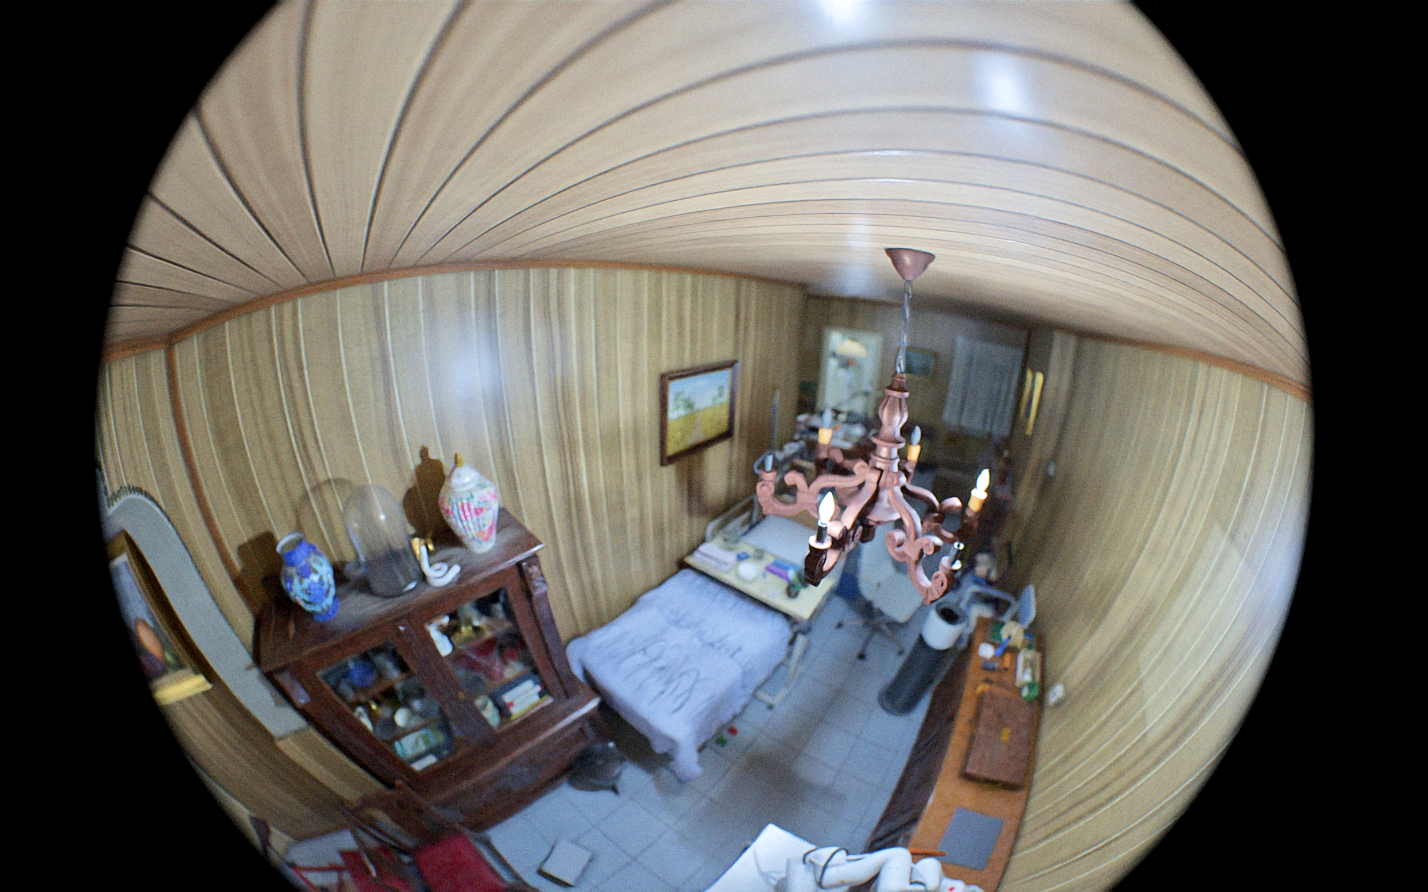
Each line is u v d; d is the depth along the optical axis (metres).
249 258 0.238
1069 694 0.860
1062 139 0.131
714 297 2.245
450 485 1.064
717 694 1.635
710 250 1.252
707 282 2.159
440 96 0.152
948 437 5.650
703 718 1.539
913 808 0.962
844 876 0.466
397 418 1.037
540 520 1.643
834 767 1.672
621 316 1.740
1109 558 1.033
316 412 0.779
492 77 0.152
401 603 0.861
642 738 1.922
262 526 0.617
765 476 1.162
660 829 1.308
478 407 1.293
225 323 0.410
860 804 1.379
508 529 1.323
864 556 2.536
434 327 1.074
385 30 0.055
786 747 1.860
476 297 1.170
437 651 0.974
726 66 0.177
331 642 0.623
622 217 0.701
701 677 1.707
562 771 1.572
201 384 0.362
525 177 0.388
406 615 0.877
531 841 1.077
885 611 2.363
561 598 1.836
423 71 0.113
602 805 1.420
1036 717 0.994
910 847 0.638
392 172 0.249
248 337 0.505
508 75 0.156
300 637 0.570
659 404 2.104
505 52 0.127
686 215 0.697
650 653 1.819
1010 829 0.512
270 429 0.635
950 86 0.141
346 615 0.735
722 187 0.495
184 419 0.305
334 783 0.487
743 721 2.075
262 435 0.610
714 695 1.622
